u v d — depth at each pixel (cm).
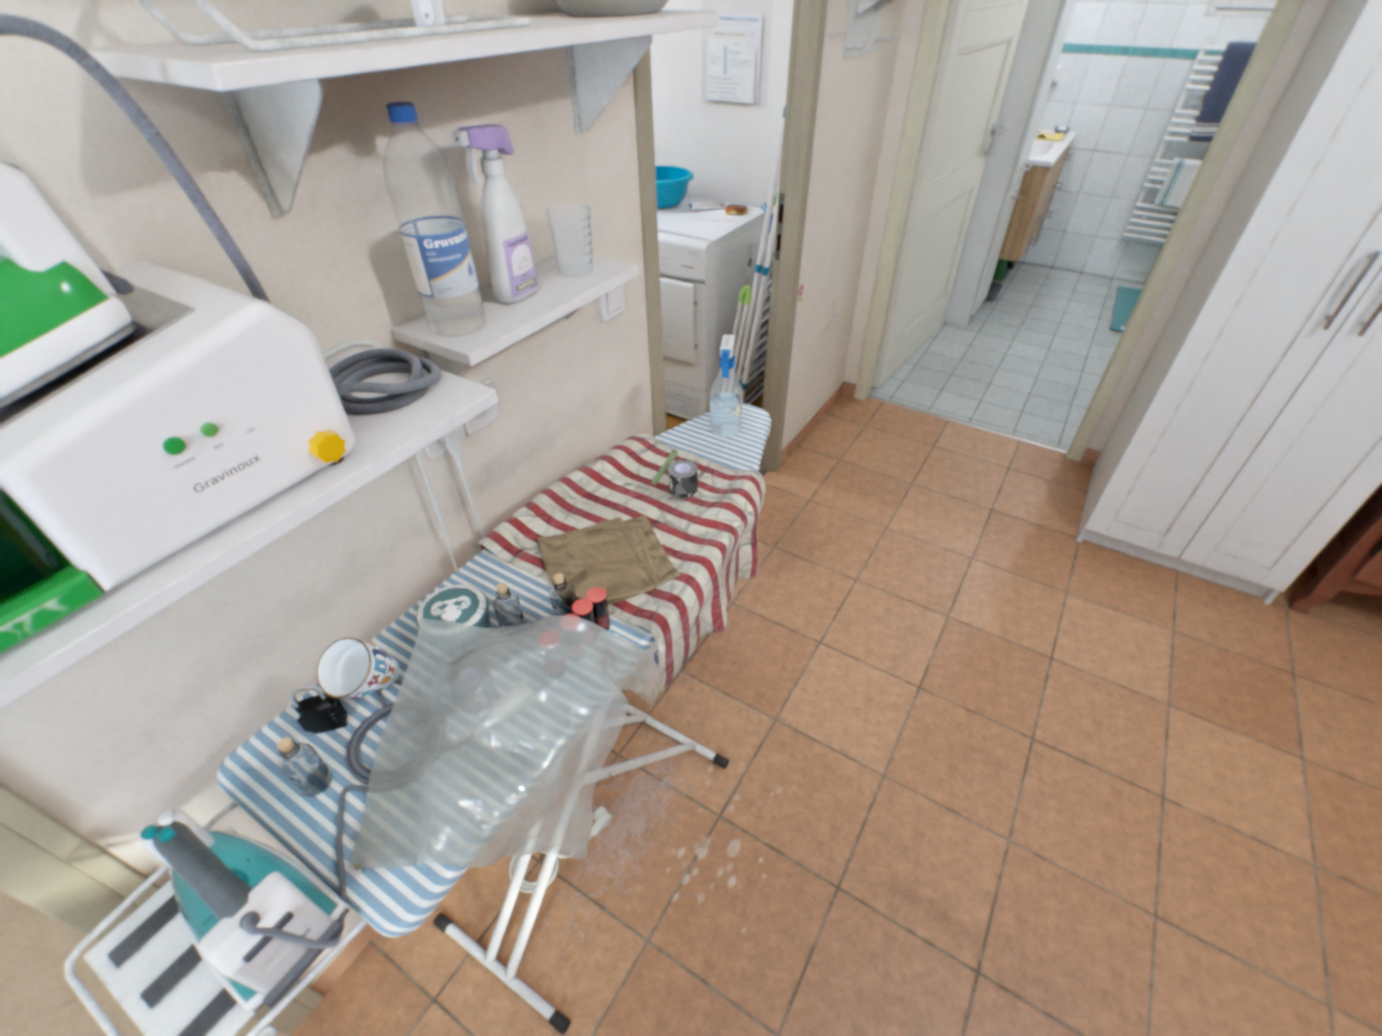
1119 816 166.7
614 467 131.8
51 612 52.3
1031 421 309.3
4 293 48.7
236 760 85.1
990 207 347.6
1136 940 145.6
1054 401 323.4
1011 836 162.8
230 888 61.9
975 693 194.6
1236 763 177.7
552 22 85.9
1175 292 232.5
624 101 123.7
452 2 88.6
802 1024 134.1
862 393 321.9
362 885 73.6
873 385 332.3
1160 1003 136.8
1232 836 162.9
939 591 226.0
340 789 82.2
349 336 92.5
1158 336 242.9
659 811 167.6
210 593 88.1
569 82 110.7
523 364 124.8
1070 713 189.4
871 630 212.9
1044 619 216.4
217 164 72.2
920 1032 133.1
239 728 99.1
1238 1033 133.0
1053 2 289.2
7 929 147.2
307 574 100.0
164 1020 65.9
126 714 84.1
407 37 68.6
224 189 73.5
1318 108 149.7
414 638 100.5
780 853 159.7
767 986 139.0
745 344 266.8
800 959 142.8
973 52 261.6
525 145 107.4
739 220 270.6
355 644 89.7
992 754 179.7
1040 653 205.8
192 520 58.8
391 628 102.0
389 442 74.4
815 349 271.7
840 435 300.2
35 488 48.6
